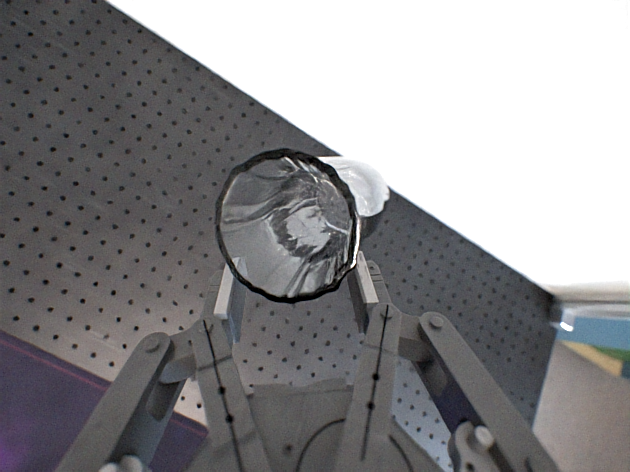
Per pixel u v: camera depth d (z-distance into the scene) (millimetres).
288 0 309
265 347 425
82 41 430
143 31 456
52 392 353
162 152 433
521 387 525
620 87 238
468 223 507
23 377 348
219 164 452
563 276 509
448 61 285
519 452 80
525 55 250
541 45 239
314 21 315
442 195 473
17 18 413
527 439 82
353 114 410
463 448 87
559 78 253
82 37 431
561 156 315
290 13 321
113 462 82
